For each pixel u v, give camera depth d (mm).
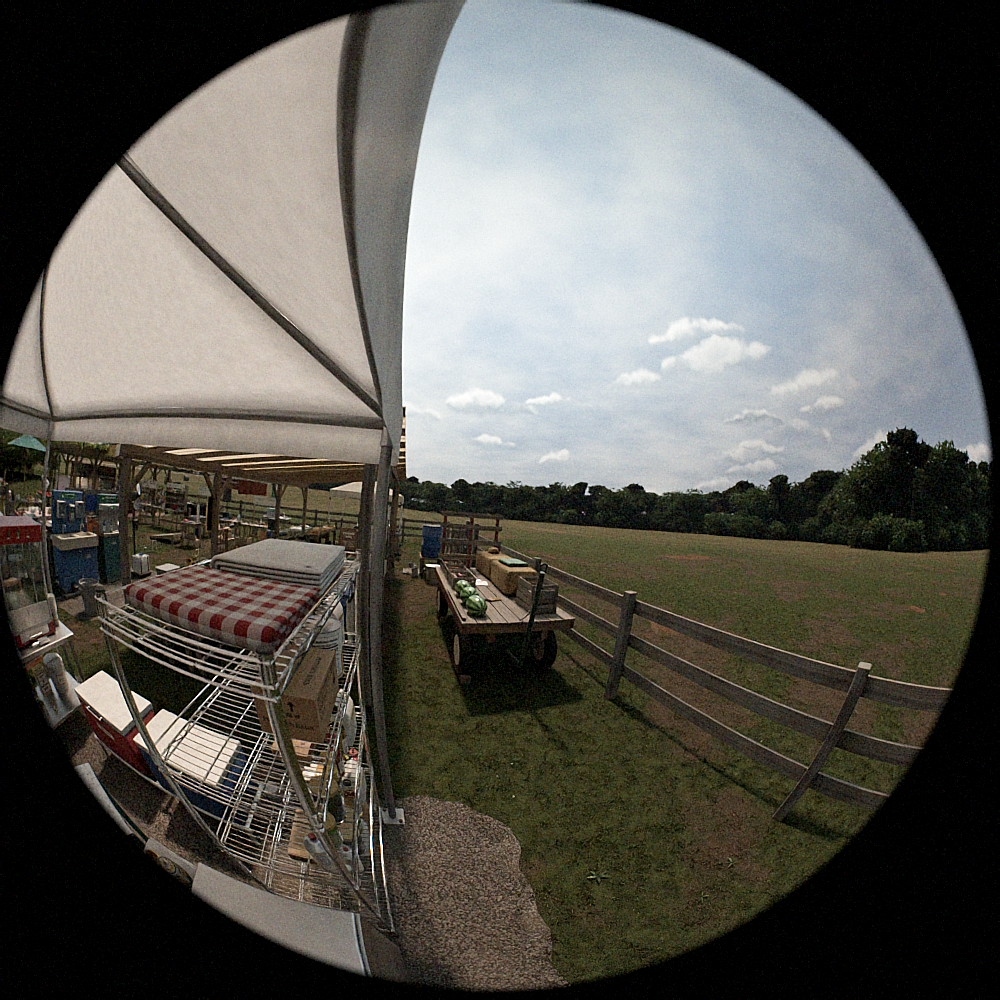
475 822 1153
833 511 37979
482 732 2178
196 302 574
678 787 1255
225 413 1006
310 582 640
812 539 44864
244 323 724
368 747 1062
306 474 6367
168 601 293
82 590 1150
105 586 1995
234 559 576
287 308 654
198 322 637
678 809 1029
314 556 791
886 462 17127
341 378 993
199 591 377
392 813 1089
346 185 171
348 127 102
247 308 684
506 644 3441
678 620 2211
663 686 2831
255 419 1062
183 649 1993
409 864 736
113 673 883
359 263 158
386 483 1207
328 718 577
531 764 1770
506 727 2272
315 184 212
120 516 1474
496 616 3167
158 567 3181
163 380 771
